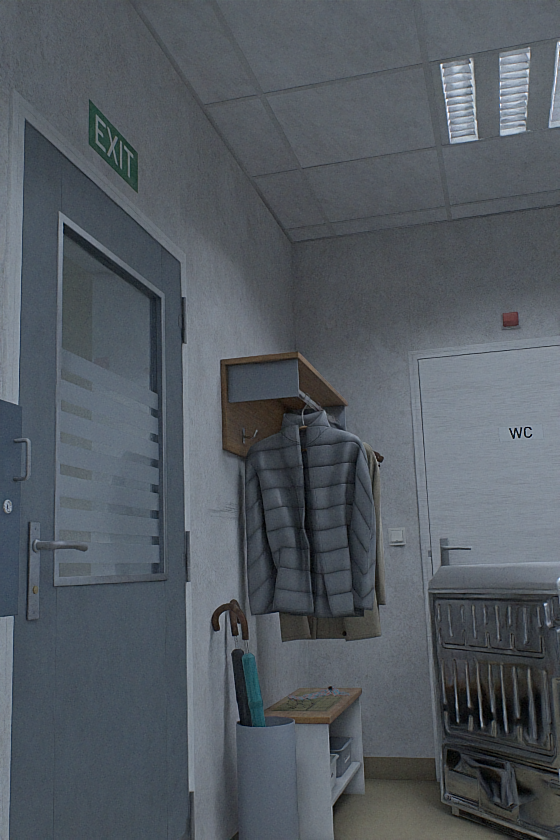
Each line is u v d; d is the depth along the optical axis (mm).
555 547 3753
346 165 3541
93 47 2204
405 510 3972
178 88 2837
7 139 1754
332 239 4308
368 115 3154
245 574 3119
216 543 2830
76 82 2090
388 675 3864
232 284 3266
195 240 2878
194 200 2903
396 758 3789
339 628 3143
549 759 2787
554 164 3601
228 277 3222
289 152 3406
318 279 4291
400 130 3271
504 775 2956
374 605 3066
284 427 3091
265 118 3148
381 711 3845
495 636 3051
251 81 2901
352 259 4259
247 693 2675
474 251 4095
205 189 3033
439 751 3294
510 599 3006
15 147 1760
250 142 3321
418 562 3915
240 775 2661
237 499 3100
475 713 3127
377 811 3305
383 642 3896
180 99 2847
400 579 3924
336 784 3221
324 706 3193
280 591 2975
